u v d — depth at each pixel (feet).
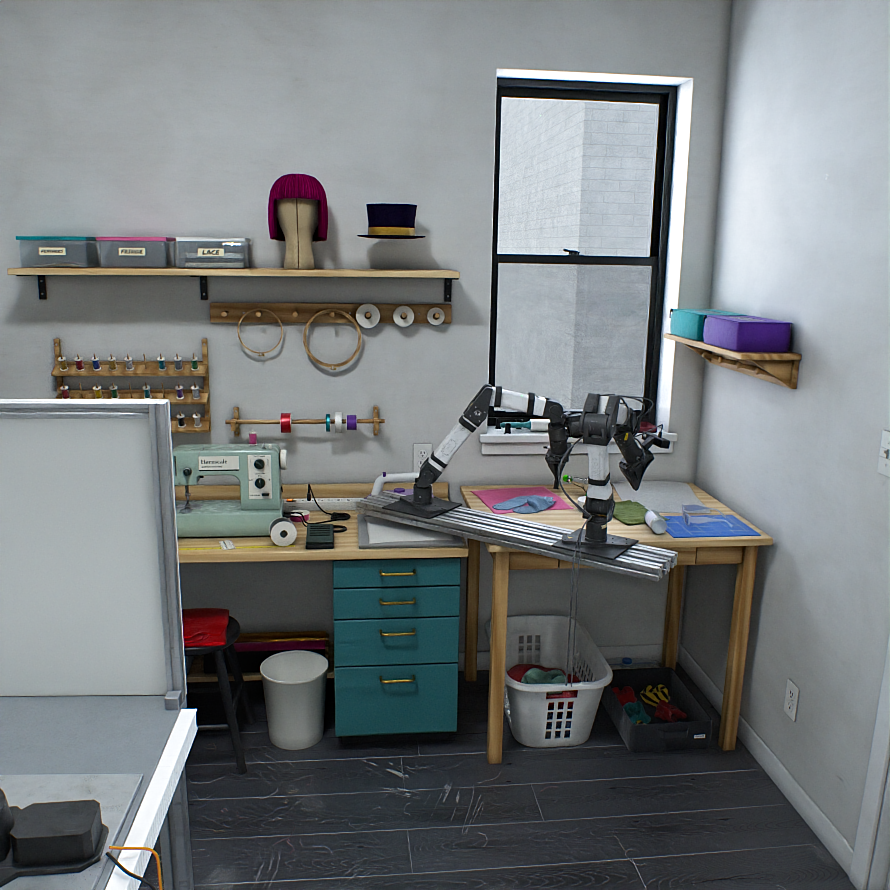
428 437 10.791
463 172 10.108
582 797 8.867
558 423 9.232
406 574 9.029
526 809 8.663
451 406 10.733
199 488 10.546
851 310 7.718
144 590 5.468
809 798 8.435
